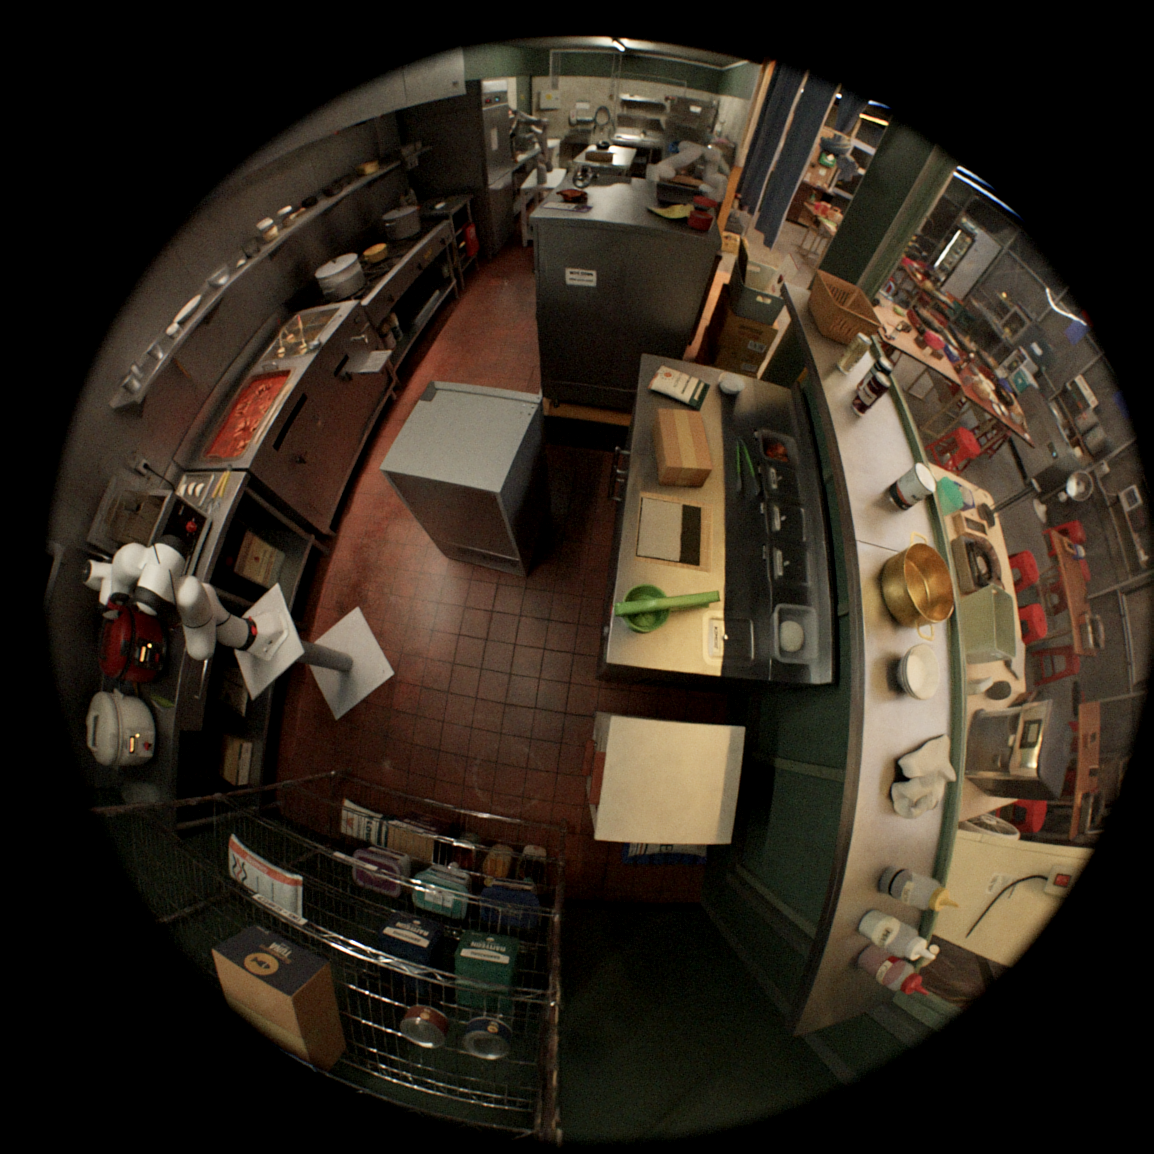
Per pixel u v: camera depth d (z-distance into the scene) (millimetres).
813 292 914
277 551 1619
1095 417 1622
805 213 4246
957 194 2386
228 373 1229
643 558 1123
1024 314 2201
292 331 1458
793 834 1105
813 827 1010
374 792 1588
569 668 1869
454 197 2057
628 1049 544
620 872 1577
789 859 1072
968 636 1174
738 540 1171
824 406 825
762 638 1081
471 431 1240
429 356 2454
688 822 859
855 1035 364
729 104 2005
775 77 829
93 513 633
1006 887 445
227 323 1086
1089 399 1700
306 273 1472
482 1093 319
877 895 472
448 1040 482
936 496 736
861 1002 381
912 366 3113
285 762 1561
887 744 568
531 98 2732
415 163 1539
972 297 3006
